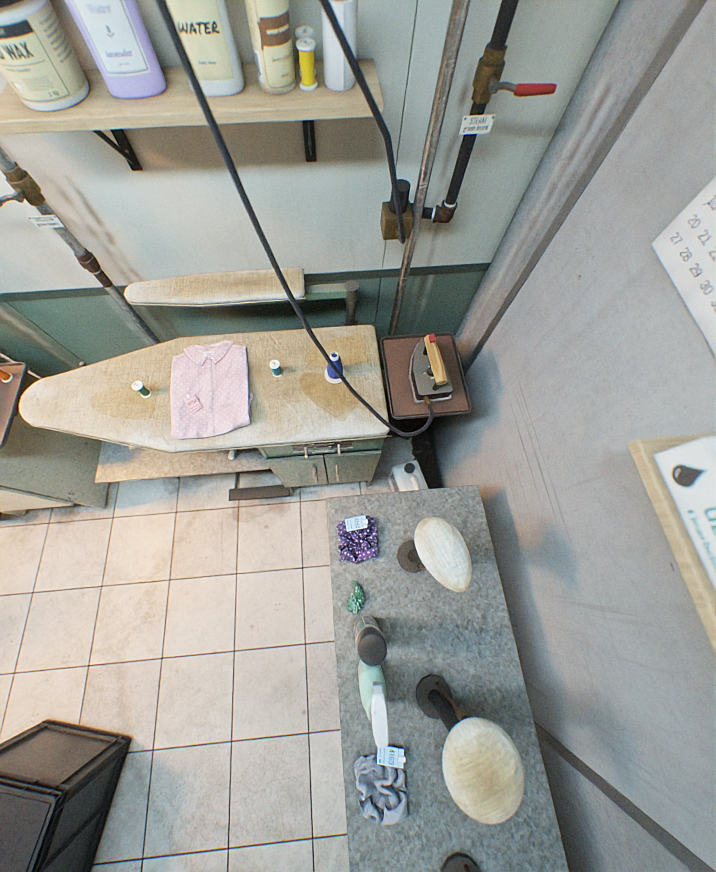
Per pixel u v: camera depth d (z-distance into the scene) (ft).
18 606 5.382
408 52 2.083
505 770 1.734
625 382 2.117
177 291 3.197
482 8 1.940
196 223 2.975
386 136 1.869
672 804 2.022
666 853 2.088
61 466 5.015
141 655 5.141
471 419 4.496
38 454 4.641
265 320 4.205
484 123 2.199
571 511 2.701
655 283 1.878
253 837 4.398
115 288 3.342
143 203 2.779
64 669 5.073
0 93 2.097
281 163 2.592
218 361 3.526
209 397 3.355
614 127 2.048
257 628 5.278
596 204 2.230
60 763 4.062
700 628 1.782
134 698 4.943
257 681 5.024
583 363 2.452
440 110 2.113
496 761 1.746
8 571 5.572
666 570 1.945
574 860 3.017
